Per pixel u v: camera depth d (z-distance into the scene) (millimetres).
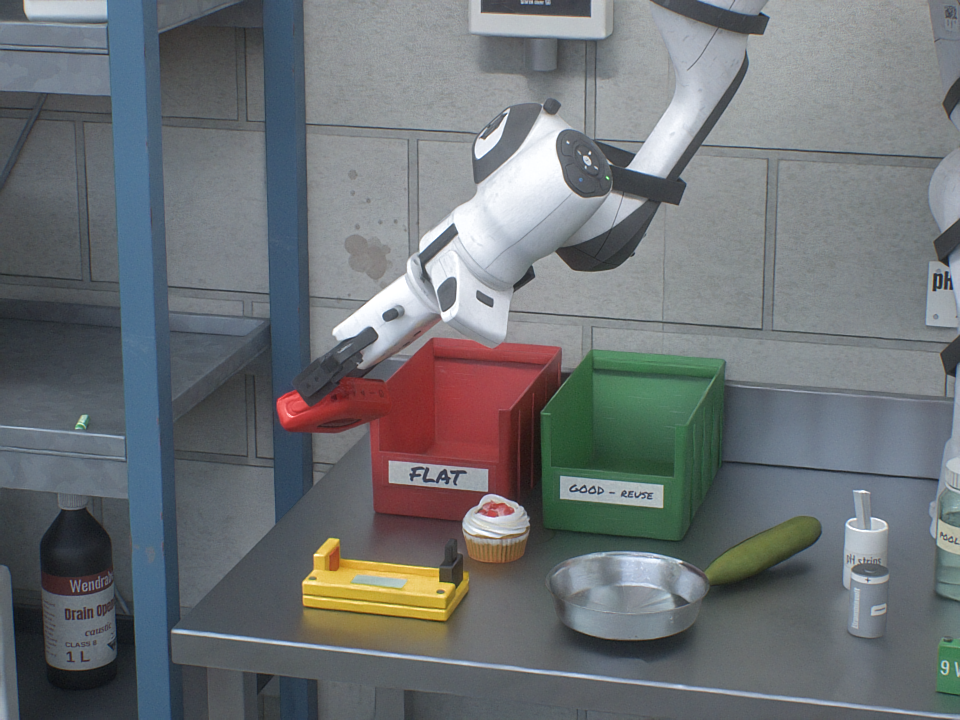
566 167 2113
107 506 2876
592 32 2511
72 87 2238
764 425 2600
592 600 2215
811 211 2552
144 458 2321
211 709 2230
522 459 2471
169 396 2326
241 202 2720
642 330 2638
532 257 2159
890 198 2526
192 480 2836
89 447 2338
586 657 2120
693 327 2622
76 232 2785
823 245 2559
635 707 2081
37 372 2603
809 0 2490
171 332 2754
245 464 2812
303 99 2645
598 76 2571
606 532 2407
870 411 2565
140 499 2334
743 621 2198
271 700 2892
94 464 2344
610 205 2225
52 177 2773
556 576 2210
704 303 2611
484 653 2128
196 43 2681
